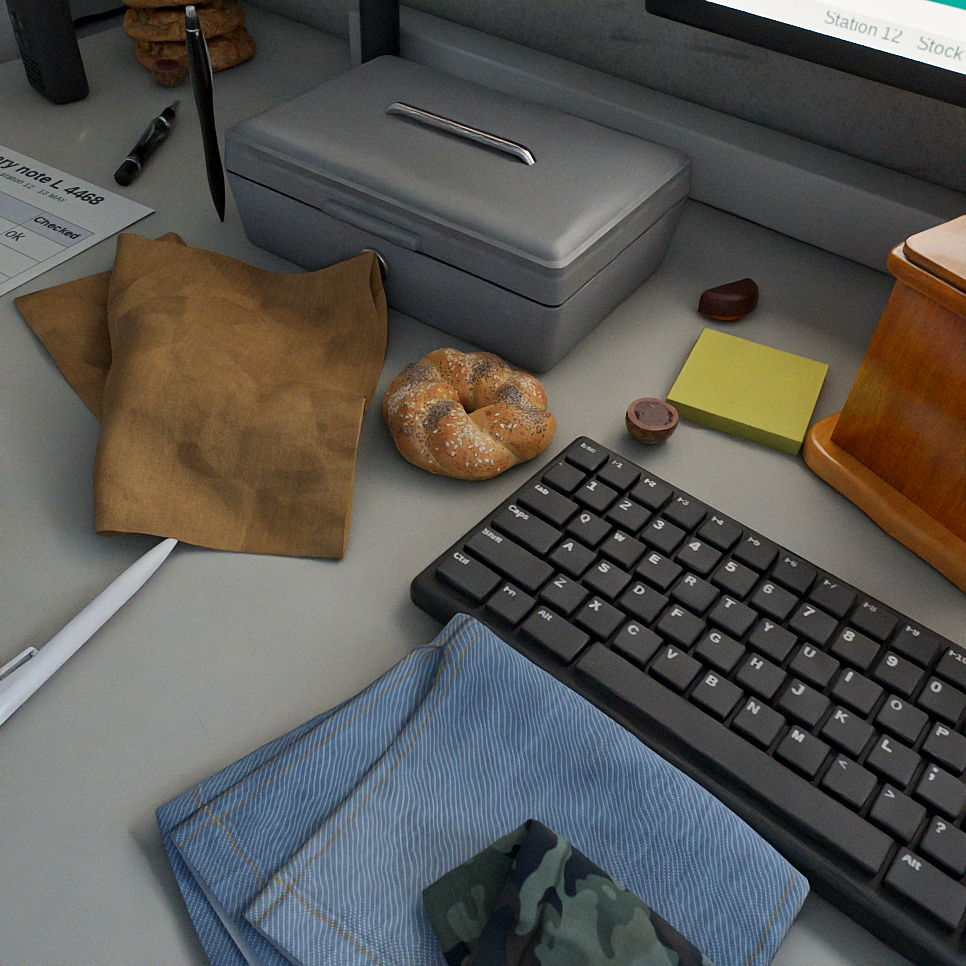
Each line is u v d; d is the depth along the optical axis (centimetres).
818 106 66.7
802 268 64.9
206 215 66.2
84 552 44.5
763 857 33.7
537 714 36.9
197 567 44.2
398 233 53.5
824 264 65.3
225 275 58.0
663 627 40.2
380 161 55.6
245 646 41.2
